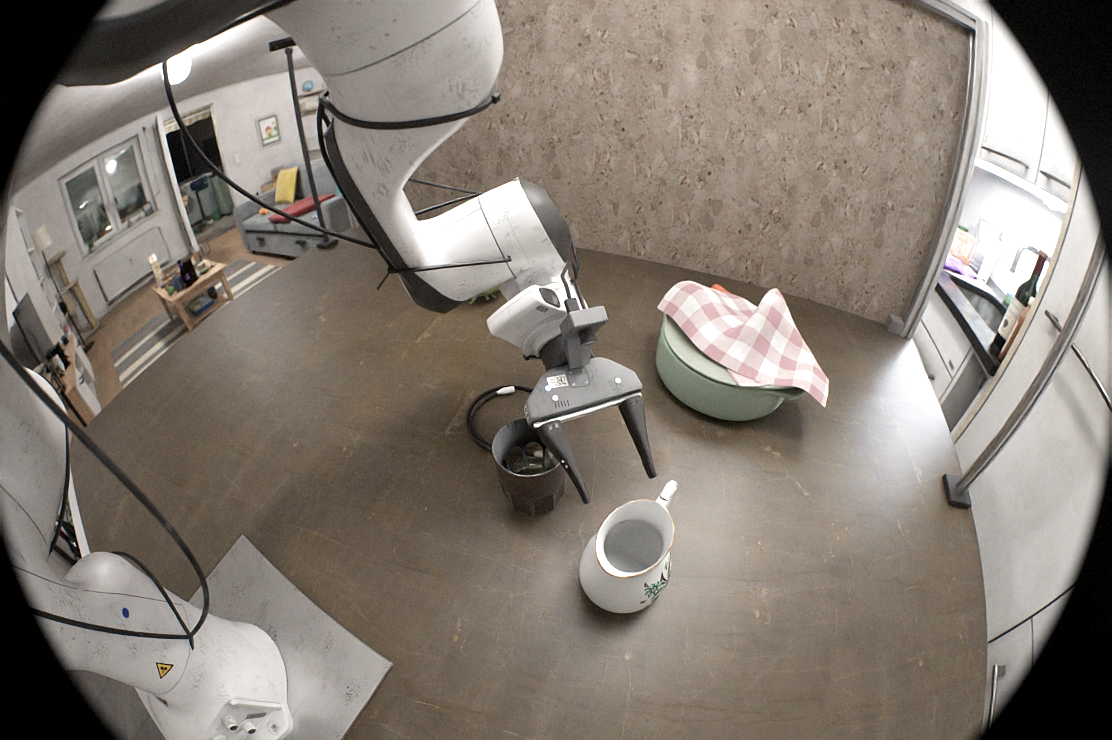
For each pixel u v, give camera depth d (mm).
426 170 1097
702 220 866
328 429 567
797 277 833
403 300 868
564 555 418
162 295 2055
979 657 184
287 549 404
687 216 877
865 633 286
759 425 553
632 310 806
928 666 218
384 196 247
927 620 265
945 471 429
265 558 382
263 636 294
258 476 488
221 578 346
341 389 640
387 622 348
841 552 375
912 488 422
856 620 302
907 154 525
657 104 739
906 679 219
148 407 595
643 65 692
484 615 362
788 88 587
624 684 300
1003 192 779
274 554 395
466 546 427
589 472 507
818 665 275
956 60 317
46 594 57
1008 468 403
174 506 423
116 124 2123
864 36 422
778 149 681
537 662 322
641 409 405
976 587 264
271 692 237
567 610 367
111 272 2939
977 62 269
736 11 526
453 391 632
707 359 544
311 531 428
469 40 152
